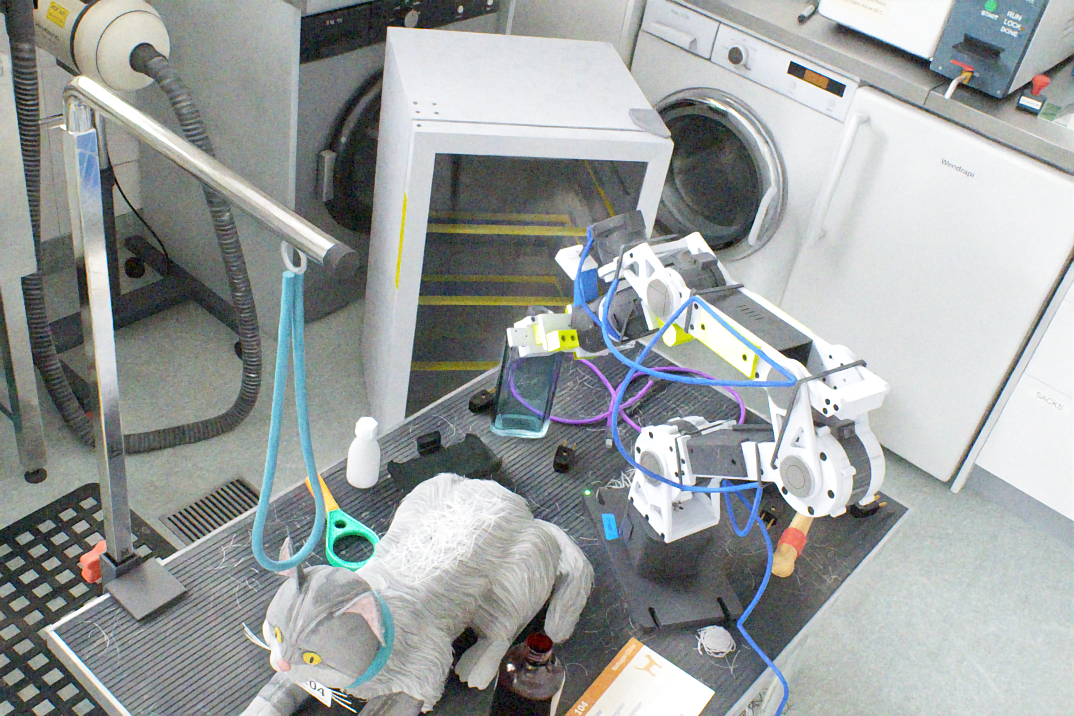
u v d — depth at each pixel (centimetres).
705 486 123.0
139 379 257.7
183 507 228.9
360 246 282.4
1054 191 224.5
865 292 261.6
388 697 105.2
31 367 212.0
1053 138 223.4
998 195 232.2
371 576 107.1
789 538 133.8
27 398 215.0
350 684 94.7
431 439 138.1
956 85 238.2
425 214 202.8
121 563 117.0
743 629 124.1
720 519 139.2
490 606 114.4
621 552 130.6
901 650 229.8
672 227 296.0
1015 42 224.6
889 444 273.5
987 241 237.6
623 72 226.4
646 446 124.1
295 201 255.7
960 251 242.4
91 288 95.4
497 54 223.4
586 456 144.6
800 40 248.3
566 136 199.5
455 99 204.2
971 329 247.7
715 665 121.3
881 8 239.7
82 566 213.8
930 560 252.1
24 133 206.6
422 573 108.2
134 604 114.6
